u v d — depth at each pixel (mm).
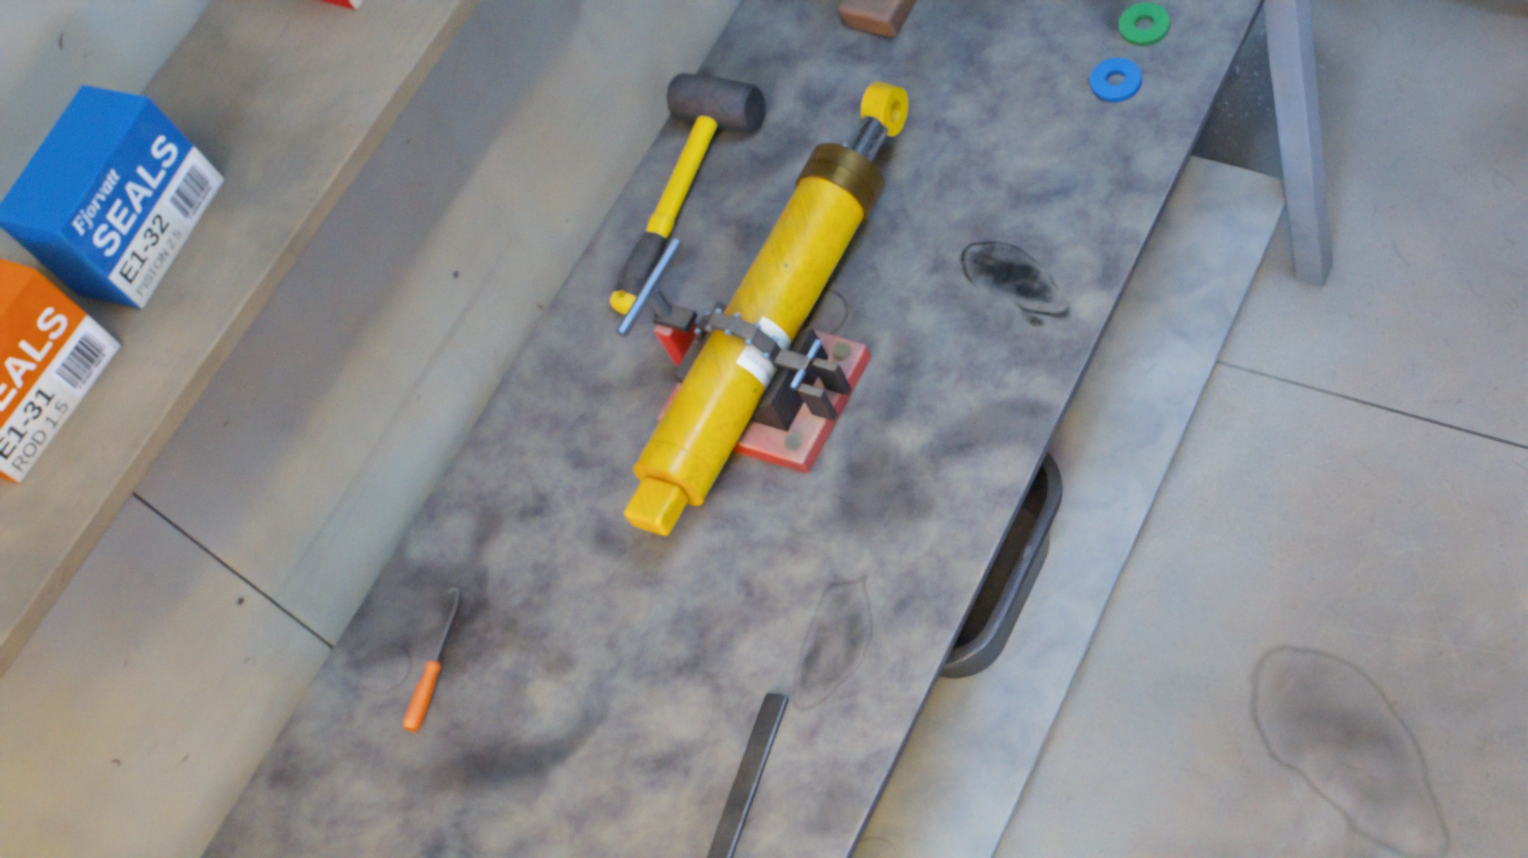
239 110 1556
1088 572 2698
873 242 2156
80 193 1396
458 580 1993
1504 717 2778
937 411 2051
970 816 2546
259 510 1832
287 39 1587
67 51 1498
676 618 1958
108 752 1741
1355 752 2768
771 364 1985
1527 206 3180
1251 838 2719
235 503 1800
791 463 2011
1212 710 2810
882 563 1972
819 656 1929
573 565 1993
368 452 1953
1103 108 2222
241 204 1512
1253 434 3016
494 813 1874
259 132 1544
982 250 2142
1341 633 2853
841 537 1989
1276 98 2733
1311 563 2908
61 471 1409
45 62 1483
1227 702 2815
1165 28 2260
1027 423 2037
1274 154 3260
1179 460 3003
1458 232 3165
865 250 2152
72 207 1391
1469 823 2710
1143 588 2906
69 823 1721
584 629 1958
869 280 2133
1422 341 3074
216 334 1456
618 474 2039
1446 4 3385
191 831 1868
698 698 1916
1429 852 2695
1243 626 2868
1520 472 2957
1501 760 2749
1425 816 2718
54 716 1671
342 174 1527
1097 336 2082
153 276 1474
